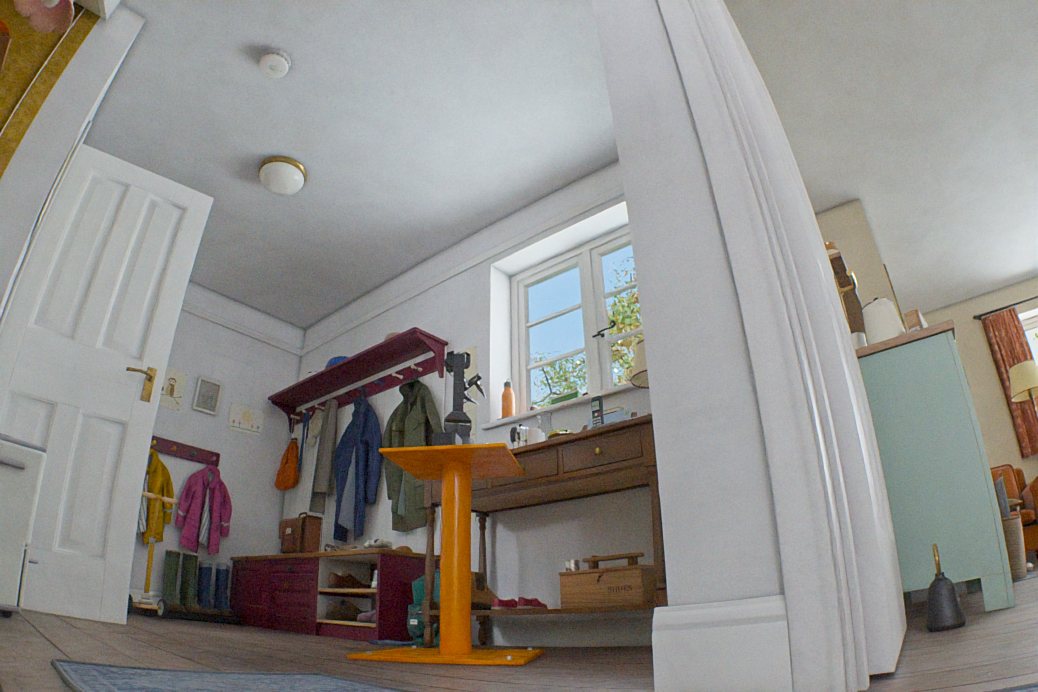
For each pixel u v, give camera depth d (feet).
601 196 10.039
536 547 8.608
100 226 7.063
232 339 13.872
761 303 2.846
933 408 5.011
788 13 7.188
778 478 2.494
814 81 8.298
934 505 4.723
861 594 2.491
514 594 8.560
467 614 6.000
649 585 6.377
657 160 3.666
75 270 6.651
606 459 6.762
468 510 6.510
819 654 2.117
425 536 10.108
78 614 5.423
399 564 9.058
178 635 5.781
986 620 3.505
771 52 7.861
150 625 6.729
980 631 3.023
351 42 7.685
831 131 9.282
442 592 6.088
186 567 10.739
